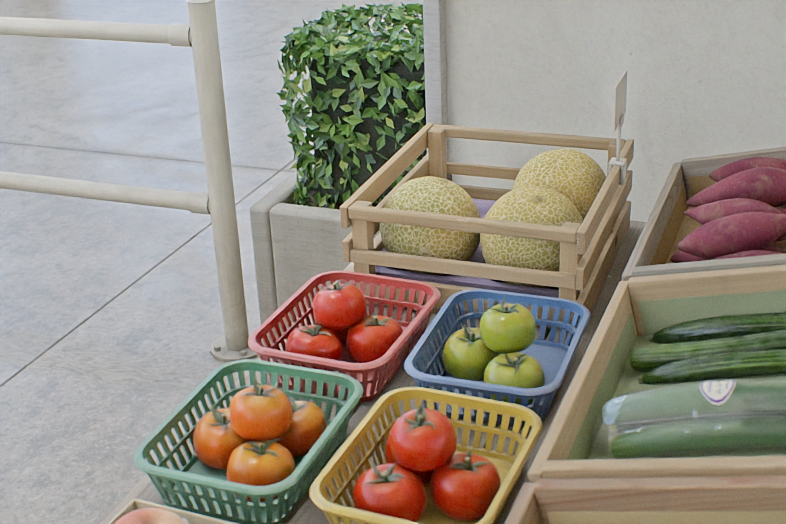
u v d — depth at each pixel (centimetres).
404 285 142.3
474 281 146.8
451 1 190.9
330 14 258.9
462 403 117.3
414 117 240.6
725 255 130.8
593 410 111.0
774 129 182.3
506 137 168.7
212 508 108.9
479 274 141.6
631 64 186.3
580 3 188.3
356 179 256.3
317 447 109.9
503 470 114.6
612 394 117.5
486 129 169.7
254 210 256.9
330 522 104.1
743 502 86.9
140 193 274.6
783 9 175.4
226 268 272.8
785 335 114.2
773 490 85.6
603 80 190.9
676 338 124.3
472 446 117.7
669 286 125.2
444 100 196.3
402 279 142.6
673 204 153.7
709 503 88.0
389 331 132.4
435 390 118.6
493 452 116.6
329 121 250.7
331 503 101.9
